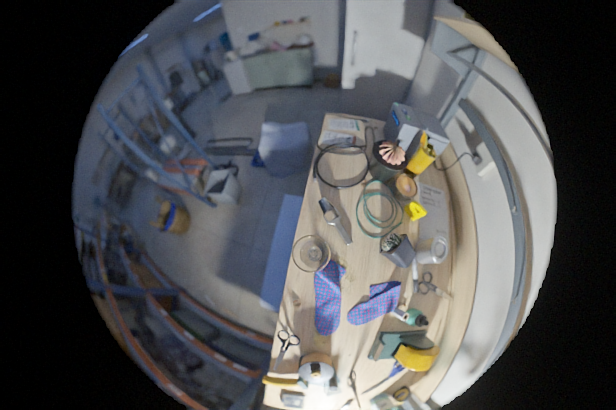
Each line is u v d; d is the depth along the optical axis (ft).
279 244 3.739
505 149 0.437
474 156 0.821
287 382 0.545
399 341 0.719
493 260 0.529
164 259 3.423
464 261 0.886
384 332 0.803
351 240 1.161
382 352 0.632
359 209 1.315
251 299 3.117
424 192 1.356
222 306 2.964
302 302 1.007
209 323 2.384
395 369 0.573
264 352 2.096
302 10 2.973
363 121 1.832
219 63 10.808
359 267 1.107
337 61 6.234
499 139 0.493
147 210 4.365
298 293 1.040
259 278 3.367
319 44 5.251
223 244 3.749
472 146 0.954
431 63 1.267
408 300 0.934
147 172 3.737
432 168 1.491
